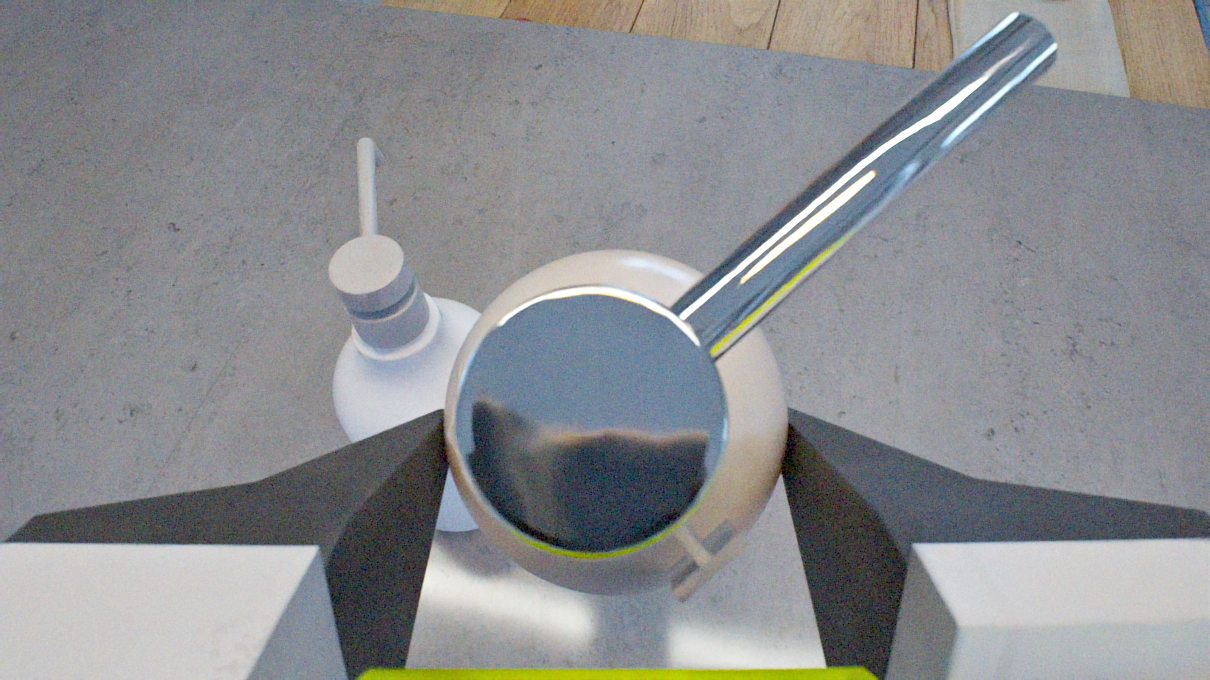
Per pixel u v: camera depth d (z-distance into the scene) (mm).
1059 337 427
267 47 618
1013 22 59
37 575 69
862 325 438
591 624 351
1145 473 379
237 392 431
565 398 54
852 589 91
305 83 588
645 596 357
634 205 499
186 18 649
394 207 508
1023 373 415
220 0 662
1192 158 503
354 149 542
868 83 559
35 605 66
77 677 58
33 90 603
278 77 595
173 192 526
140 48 627
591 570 113
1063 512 81
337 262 252
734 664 338
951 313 440
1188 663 64
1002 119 531
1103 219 475
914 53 758
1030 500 85
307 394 428
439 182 519
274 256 488
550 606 356
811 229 56
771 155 520
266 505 86
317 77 592
